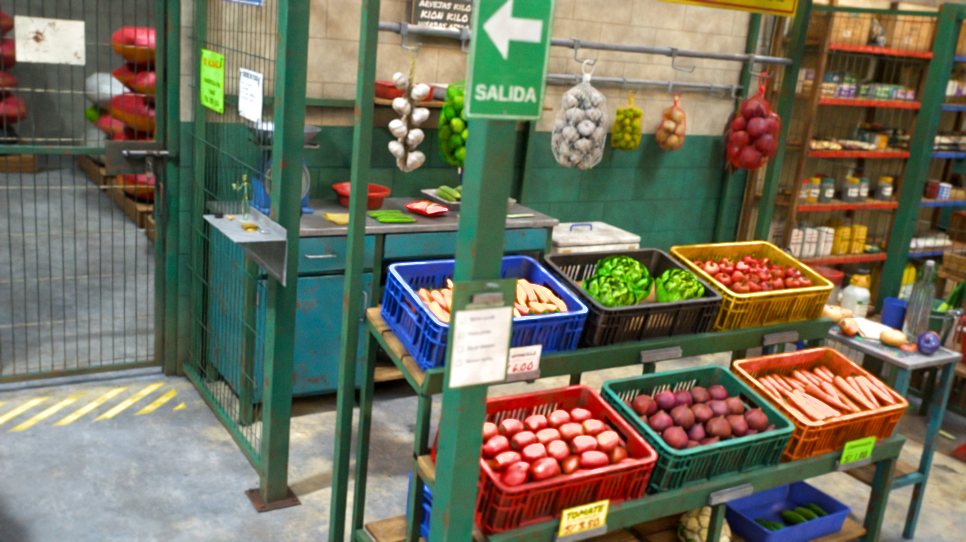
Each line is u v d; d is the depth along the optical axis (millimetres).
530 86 2008
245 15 4097
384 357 4443
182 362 4391
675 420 2767
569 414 2670
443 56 4661
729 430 2757
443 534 2252
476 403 2180
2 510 3192
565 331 2750
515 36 1953
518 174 5102
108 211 7348
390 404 4339
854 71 6275
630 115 5164
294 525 3273
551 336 2749
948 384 3446
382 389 4498
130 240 6604
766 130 3343
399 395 4449
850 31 5639
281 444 3342
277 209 3095
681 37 5439
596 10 5070
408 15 4501
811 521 3141
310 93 4351
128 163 4044
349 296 2792
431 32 2701
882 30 5812
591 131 2914
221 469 3602
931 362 3325
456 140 2700
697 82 5602
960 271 4772
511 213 4574
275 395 3274
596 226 5227
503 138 2013
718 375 3090
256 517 3299
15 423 3803
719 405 2856
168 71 4016
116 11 9524
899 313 4769
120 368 4280
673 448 2664
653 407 2775
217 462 3651
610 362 2882
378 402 4347
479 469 2371
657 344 2955
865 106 6436
